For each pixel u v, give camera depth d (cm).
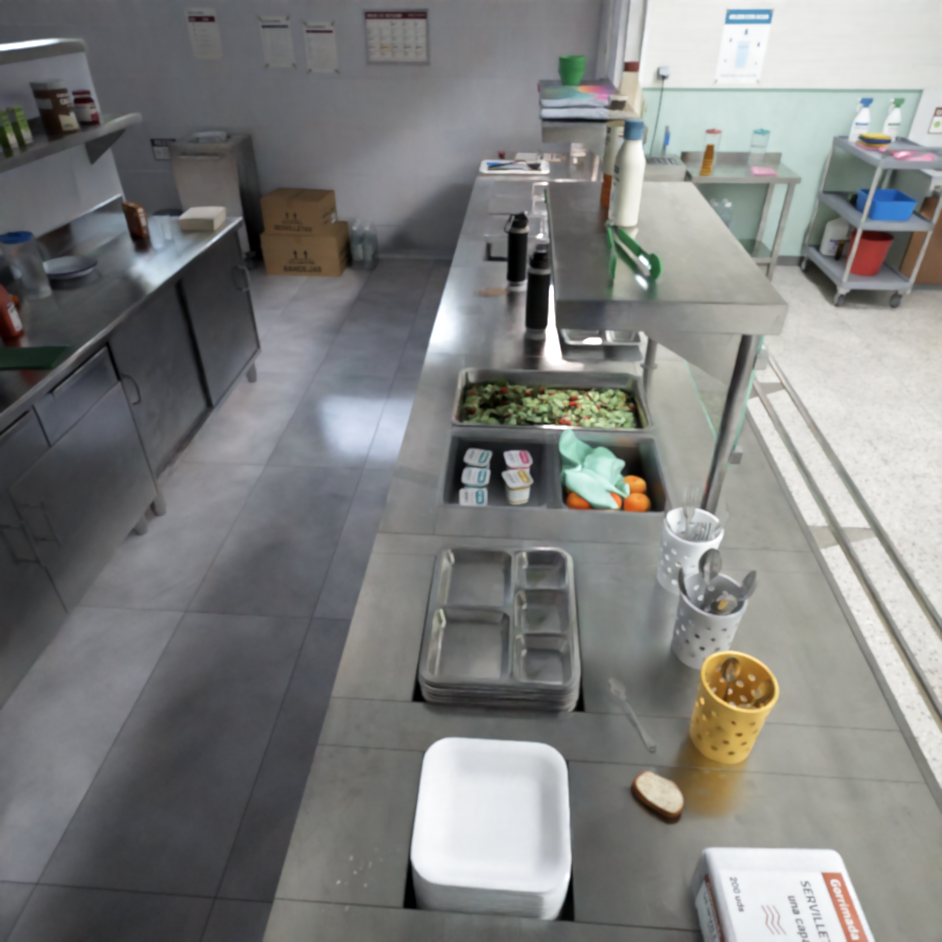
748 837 93.2
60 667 223.8
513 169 413.3
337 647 230.2
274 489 301.8
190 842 178.2
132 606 245.6
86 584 230.0
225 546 271.5
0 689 192.5
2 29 481.5
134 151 521.9
